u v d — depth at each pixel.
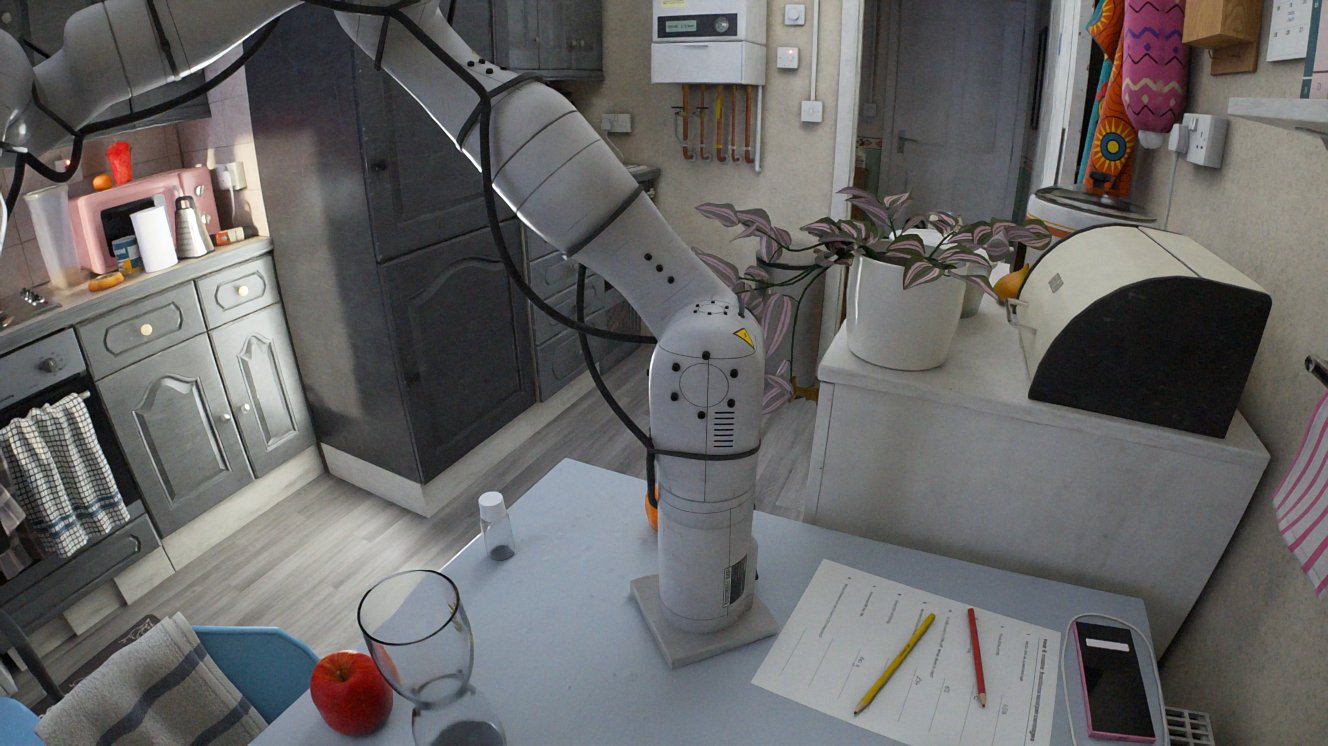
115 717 0.398
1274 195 0.598
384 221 1.513
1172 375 0.572
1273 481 0.539
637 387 2.788
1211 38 0.687
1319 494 0.364
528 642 0.610
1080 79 1.338
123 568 1.385
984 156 3.606
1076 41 1.311
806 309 2.510
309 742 0.472
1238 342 0.523
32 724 0.621
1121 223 0.795
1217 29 0.645
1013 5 3.129
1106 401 0.619
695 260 0.519
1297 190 0.539
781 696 0.551
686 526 0.546
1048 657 0.565
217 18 0.309
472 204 1.811
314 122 1.441
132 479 1.423
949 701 0.531
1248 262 0.669
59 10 1.084
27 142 0.263
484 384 2.040
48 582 1.163
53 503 1.121
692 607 0.589
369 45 0.431
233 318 1.664
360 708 0.466
